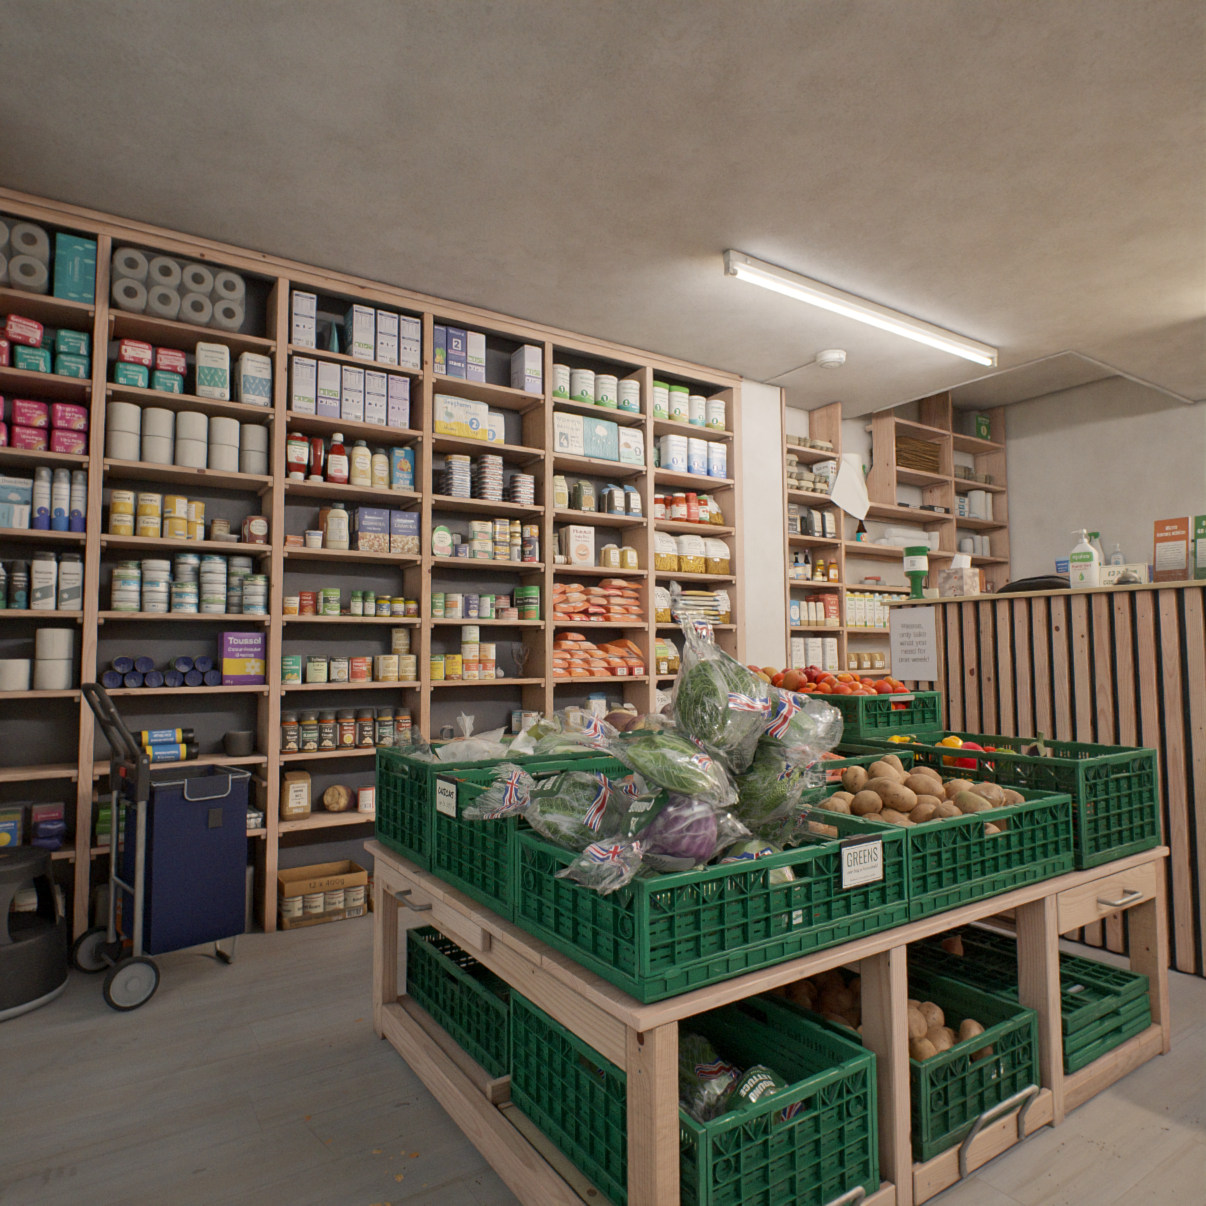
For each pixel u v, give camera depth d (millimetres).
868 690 2405
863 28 1906
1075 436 5363
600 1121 1367
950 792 1858
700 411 4159
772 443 4436
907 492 5467
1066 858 1755
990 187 2565
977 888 1569
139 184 2519
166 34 1909
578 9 1846
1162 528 2577
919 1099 1423
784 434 4480
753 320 3590
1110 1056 1794
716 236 2862
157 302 2725
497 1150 1483
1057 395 5470
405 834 1956
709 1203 1141
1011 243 2919
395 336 3251
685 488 4346
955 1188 1465
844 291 3304
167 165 2422
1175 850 2451
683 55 1991
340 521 3102
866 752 2233
